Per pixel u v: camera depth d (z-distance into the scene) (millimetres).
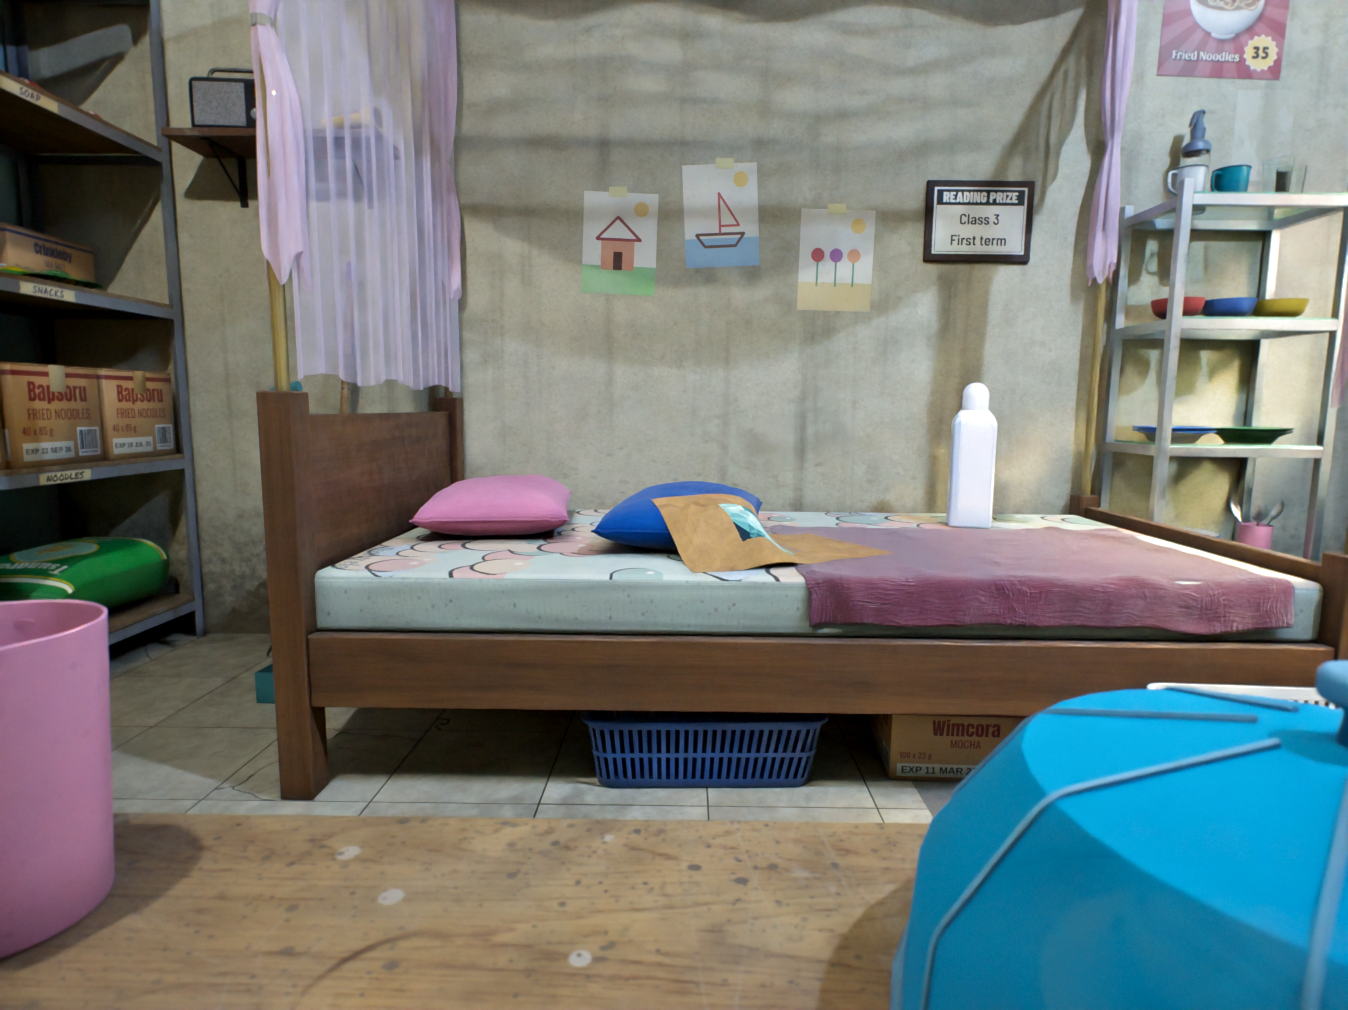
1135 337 2143
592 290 2165
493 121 2109
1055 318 2171
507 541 1646
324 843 479
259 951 384
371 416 1610
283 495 1269
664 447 2223
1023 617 1312
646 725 1349
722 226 2141
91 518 2259
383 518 1680
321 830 494
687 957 383
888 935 401
